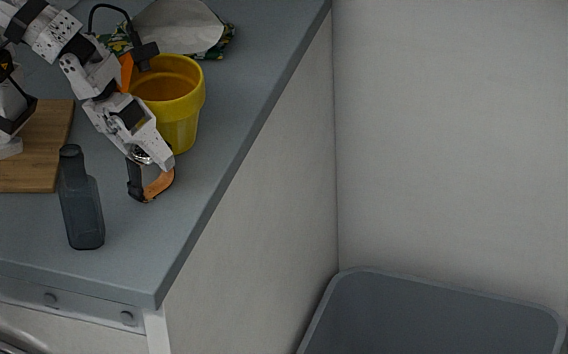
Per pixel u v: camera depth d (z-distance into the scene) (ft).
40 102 6.087
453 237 7.694
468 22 6.682
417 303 7.887
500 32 6.672
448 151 7.275
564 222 7.396
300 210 7.084
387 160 7.435
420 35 6.812
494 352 7.968
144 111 5.519
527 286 7.800
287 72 6.370
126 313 5.918
